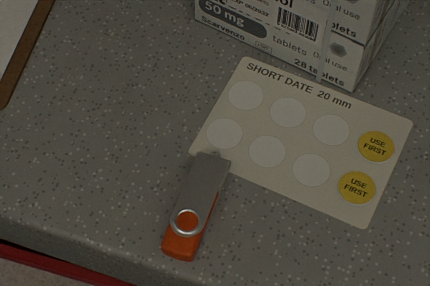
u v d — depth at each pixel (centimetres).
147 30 51.5
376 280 42.9
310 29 45.7
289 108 48.2
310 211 45.0
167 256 44.1
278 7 45.8
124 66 50.2
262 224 44.7
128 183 46.3
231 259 43.9
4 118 48.8
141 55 50.6
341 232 44.3
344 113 47.8
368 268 43.3
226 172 46.2
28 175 46.9
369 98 48.3
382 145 46.5
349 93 48.5
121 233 44.9
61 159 47.3
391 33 50.5
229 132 47.6
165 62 50.2
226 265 43.7
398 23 50.8
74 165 47.0
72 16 52.3
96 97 49.2
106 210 45.6
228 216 45.1
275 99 48.5
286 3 45.1
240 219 44.9
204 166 45.3
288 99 48.5
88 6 52.6
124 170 46.7
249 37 49.7
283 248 44.0
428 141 46.7
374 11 42.2
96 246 44.7
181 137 47.6
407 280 42.8
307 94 48.6
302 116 47.9
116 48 50.9
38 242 47.1
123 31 51.5
